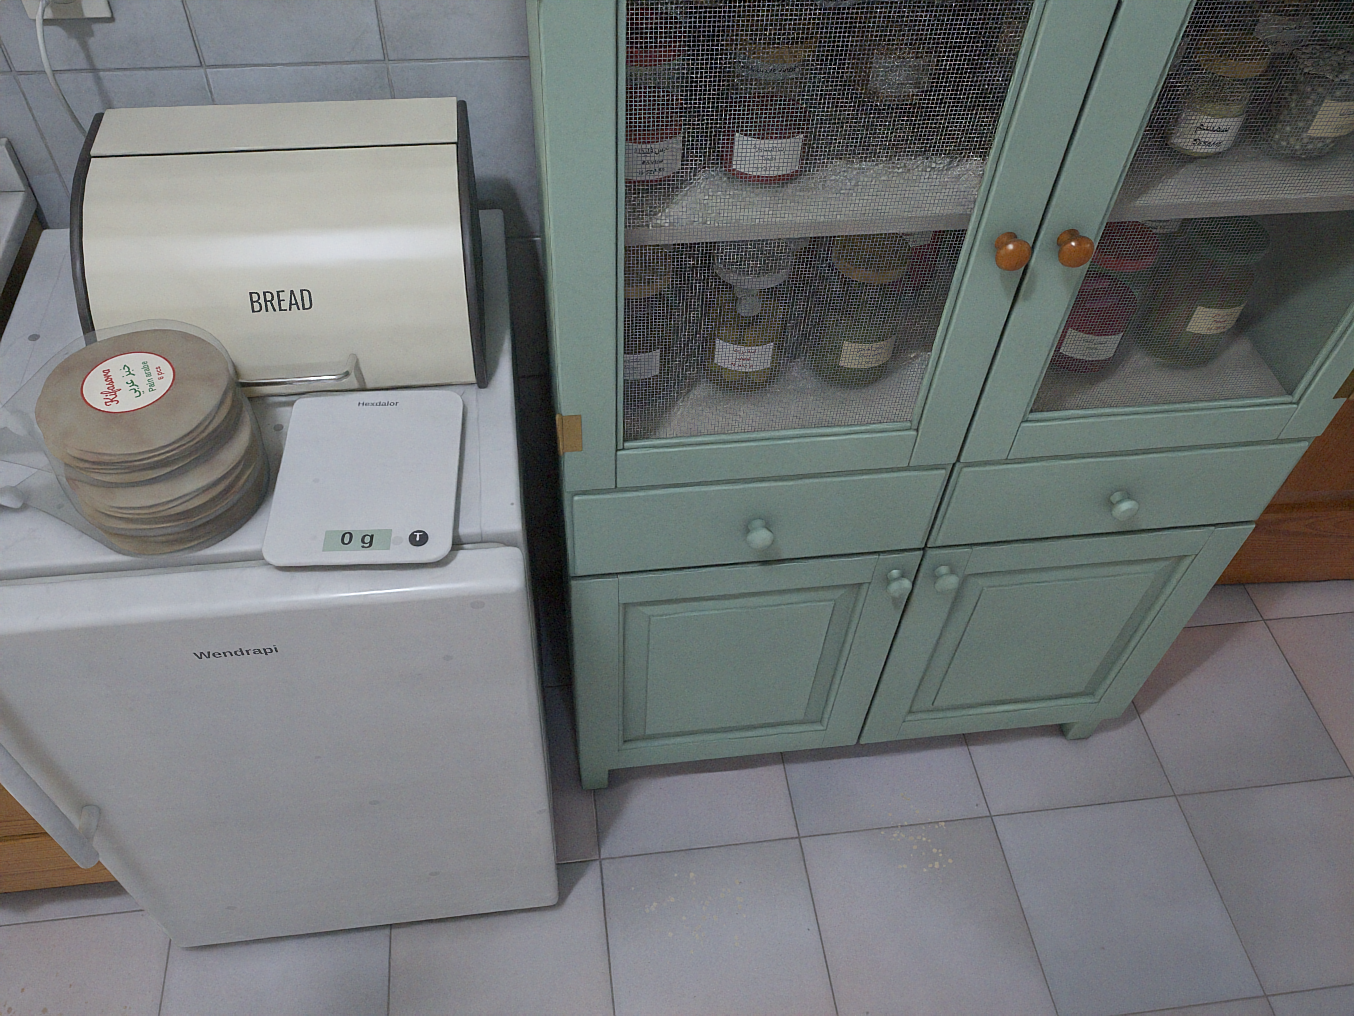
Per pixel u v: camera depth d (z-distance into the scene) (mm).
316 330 1092
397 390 1152
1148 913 1688
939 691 1632
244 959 1597
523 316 1567
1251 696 1945
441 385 1159
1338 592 2100
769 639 1459
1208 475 1302
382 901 1522
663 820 1757
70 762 1137
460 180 1098
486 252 1306
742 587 1356
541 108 881
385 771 1238
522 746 1235
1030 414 1189
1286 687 1959
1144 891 1710
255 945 1610
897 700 1633
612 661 1448
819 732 1680
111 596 978
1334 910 1702
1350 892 1722
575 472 1154
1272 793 1826
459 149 1117
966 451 1210
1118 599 1495
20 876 1482
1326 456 1823
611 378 1058
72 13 1164
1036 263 1015
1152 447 1248
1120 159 938
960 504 1283
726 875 1703
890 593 1361
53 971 1577
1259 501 1357
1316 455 1819
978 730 1745
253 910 1488
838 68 1167
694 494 1207
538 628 1633
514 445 1109
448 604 1011
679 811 1768
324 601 988
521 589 1013
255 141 1112
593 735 1595
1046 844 1754
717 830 1749
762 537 1237
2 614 962
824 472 1215
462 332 1113
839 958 1628
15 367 1153
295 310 1082
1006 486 1268
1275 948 1661
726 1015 1572
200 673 1045
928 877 1712
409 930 1632
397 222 1084
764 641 1461
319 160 1103
